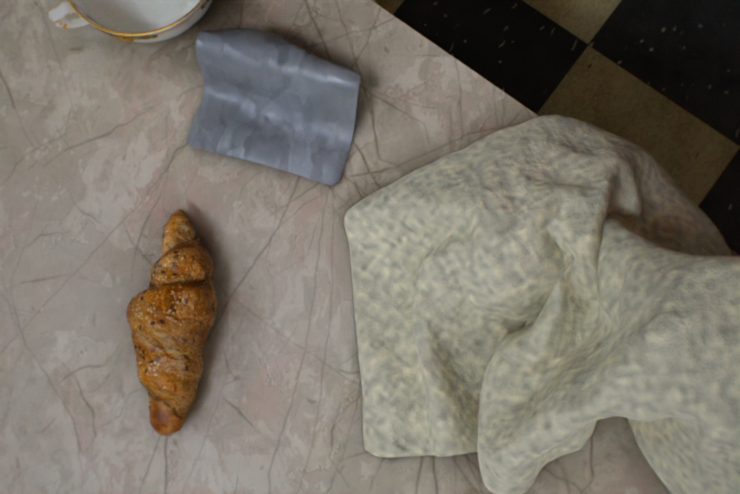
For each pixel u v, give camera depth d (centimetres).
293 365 66.4
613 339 54.7
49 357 67.5
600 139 67.6
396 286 66.5
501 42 151.4
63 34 72.8
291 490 64.5
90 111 71.3
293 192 69.0
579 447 61.5
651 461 61.0
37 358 67.5
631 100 148.0
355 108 67.9
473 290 61.9
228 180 69.5
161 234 68.9
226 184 69.5
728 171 144.7
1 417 66.8
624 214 63.4
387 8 153.8
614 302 56.4
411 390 64.6
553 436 54.8
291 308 67.2
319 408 65.6
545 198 60.7
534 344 59.9
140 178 70.0
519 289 60.4
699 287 50.2
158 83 71.5
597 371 53.3
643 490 63.2
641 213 65.5
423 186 64.9
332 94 67.2
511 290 60.4
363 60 70.9
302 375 66.2
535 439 55.7
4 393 67.1
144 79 71.6
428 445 64.1
